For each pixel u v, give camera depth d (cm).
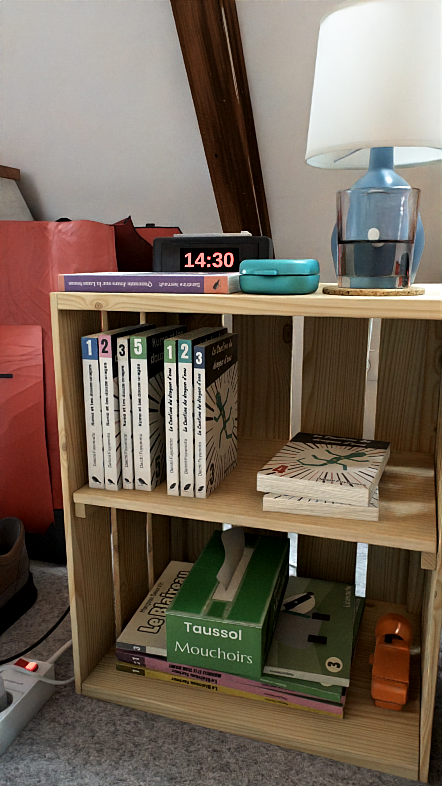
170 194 152.2
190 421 66.4
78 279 64.5
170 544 100.7
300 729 67.8
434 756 66.3
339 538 60.6
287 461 69.5
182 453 67.6
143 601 84.7
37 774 64.2
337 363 87.5
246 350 91.5
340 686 69.1
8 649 84.7
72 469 69.9
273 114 129.7
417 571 88.0
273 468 67.2
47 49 131.3
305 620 80.1
